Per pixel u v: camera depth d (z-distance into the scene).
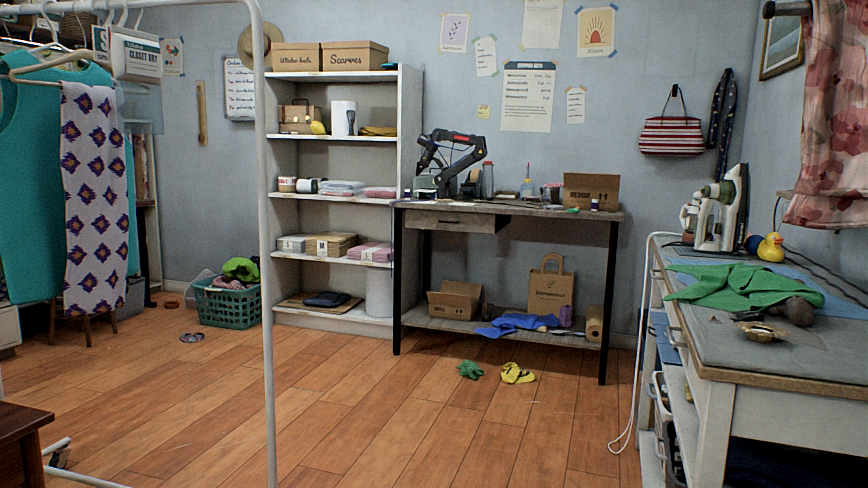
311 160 3.751
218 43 3.854
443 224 2.965
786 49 2.291
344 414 2.499
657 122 2.999
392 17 3.455
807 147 0.822
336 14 3.561
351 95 3.584
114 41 1.351
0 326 2.920
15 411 1.253
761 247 1.707
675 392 1.427
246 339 3.378
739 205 1.706
